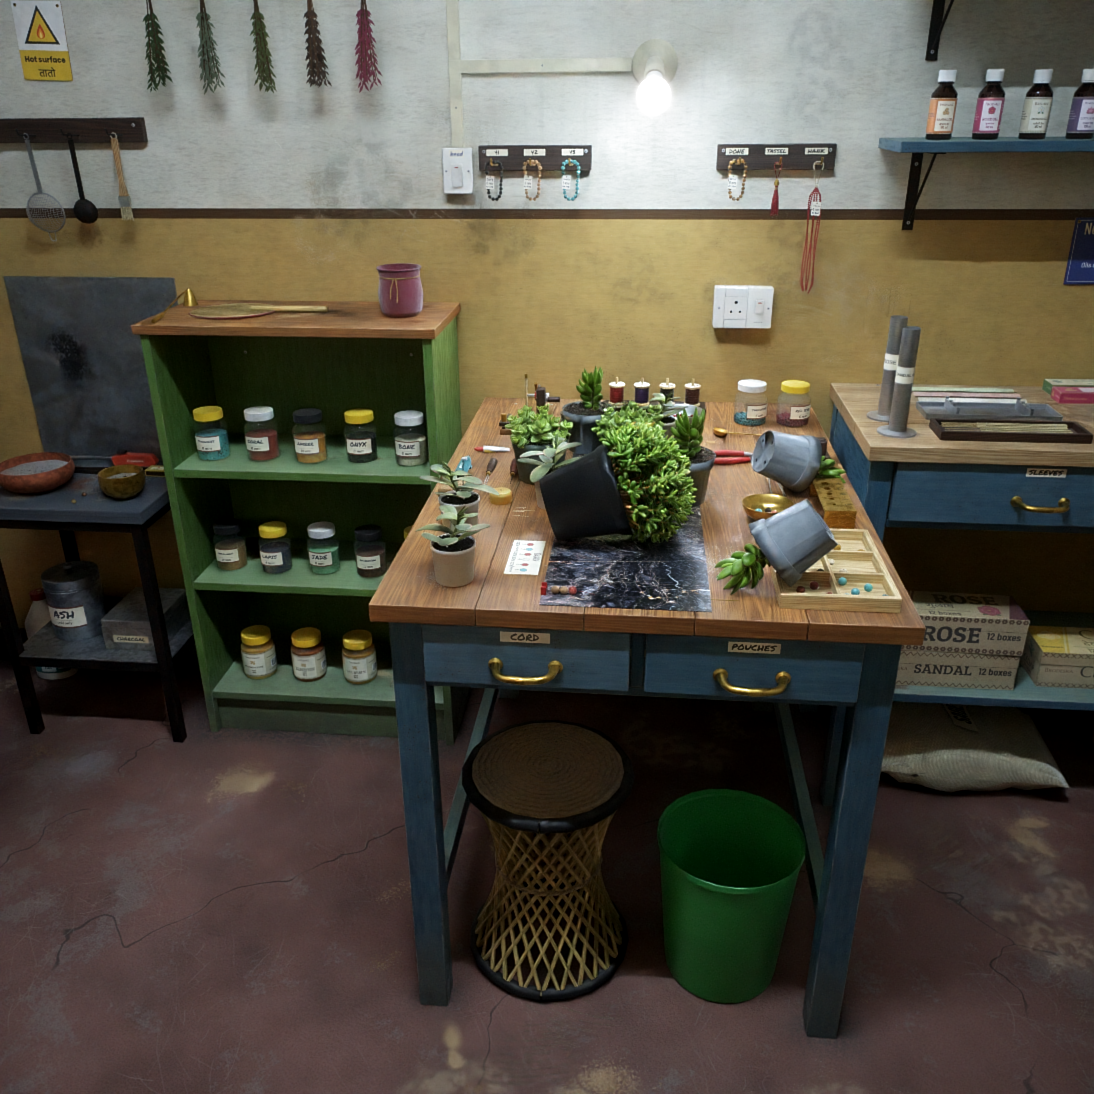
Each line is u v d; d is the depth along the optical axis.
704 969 1.669
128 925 1.875
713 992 1.688
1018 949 1.802
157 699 2.588
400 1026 1.664
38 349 2.367
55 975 1.768
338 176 2.132
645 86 1.876
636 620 1.321
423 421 2.335
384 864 2.019
